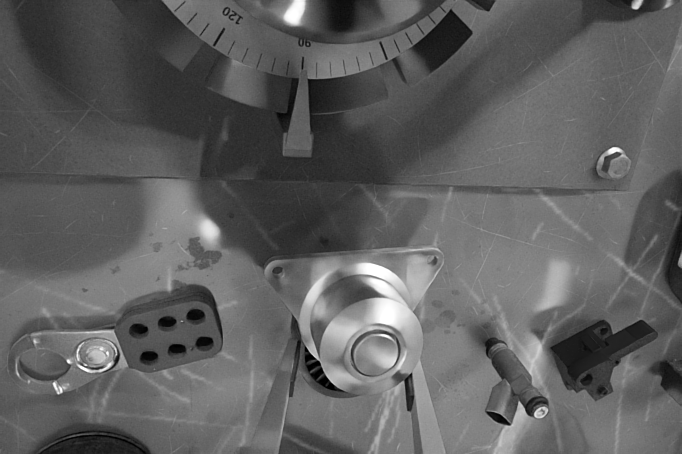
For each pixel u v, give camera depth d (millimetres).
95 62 241
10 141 247
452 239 334
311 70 217
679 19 289
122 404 333
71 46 236
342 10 160
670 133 335
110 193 281
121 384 327
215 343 317
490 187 307
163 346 311
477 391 388
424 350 364
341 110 226
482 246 340
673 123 333
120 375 324
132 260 298
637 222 358
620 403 424
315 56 215
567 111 297
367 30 164
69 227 284
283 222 307
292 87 262
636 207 353
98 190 279
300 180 282
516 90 286
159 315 302
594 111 301
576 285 368
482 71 278
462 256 340
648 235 364
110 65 243
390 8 163
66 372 314
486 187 307
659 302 390
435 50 224
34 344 296
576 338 382
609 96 299
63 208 279
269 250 312
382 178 291
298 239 313
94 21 234
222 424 354
